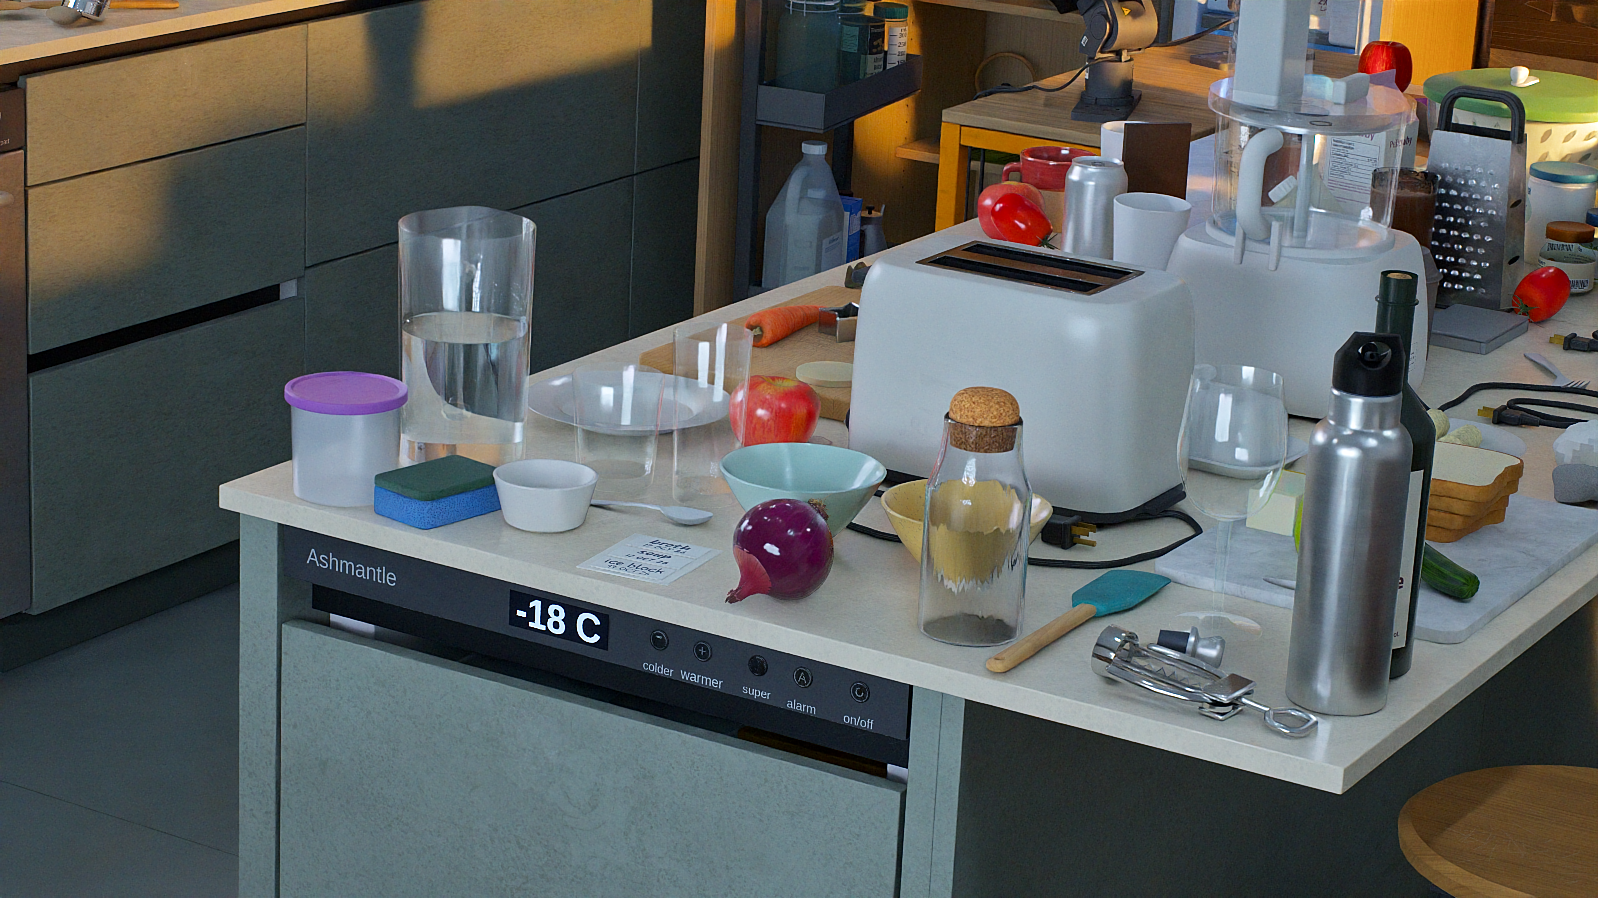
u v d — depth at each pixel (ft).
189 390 16.855
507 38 18.566
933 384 9.598
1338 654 8.158
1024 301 9.415
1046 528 9.321
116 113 16.027
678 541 9.210
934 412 9.615
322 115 17.334
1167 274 9.686
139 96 16.141
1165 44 16.626
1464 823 9.947
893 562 9.131
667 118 20.076
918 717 8.509
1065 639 8.626
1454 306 11.876
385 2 17.867
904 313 9.604
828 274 12.088
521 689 9.142
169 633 17.031
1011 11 21.296
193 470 16.997
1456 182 11.946
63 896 14.063
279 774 9.681
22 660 16.487
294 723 9.585
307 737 9.571
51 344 15.947
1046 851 9.018
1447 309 11.830
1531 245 12.738
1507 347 11.587
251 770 9.708
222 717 16.008
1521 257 12.086
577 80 19.211
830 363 10.628
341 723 9.495
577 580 8.912
